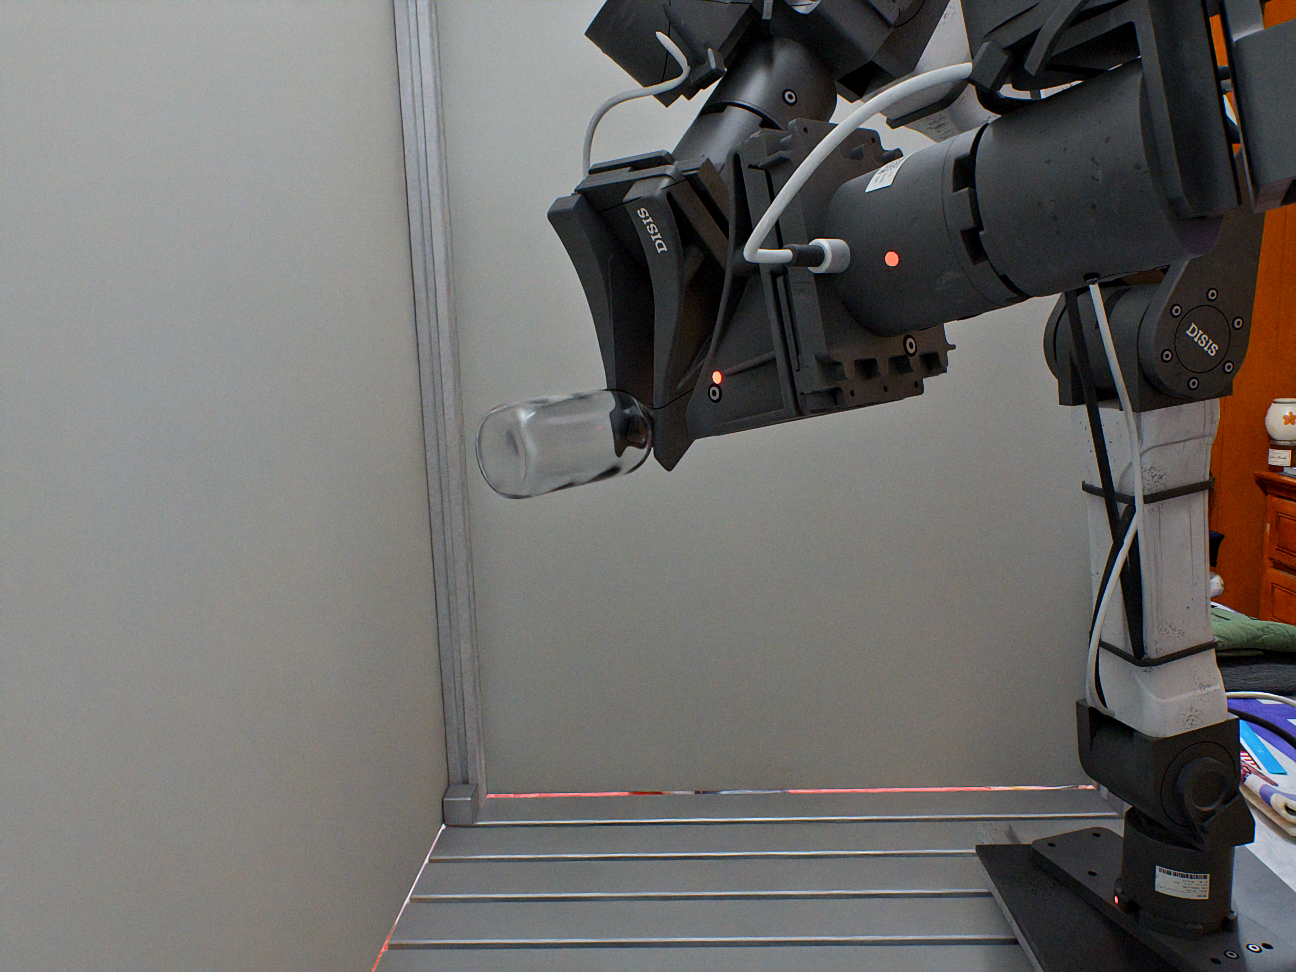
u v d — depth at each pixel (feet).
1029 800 2.900
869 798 2.945
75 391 1.194
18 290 1.097
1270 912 2.074
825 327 1.048
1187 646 1.852
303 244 1.930
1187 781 1.834
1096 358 1.796
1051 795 2.926
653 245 1.328
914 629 2.918
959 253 0.955
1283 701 2.063
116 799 1.256
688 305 1.402
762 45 1.519
